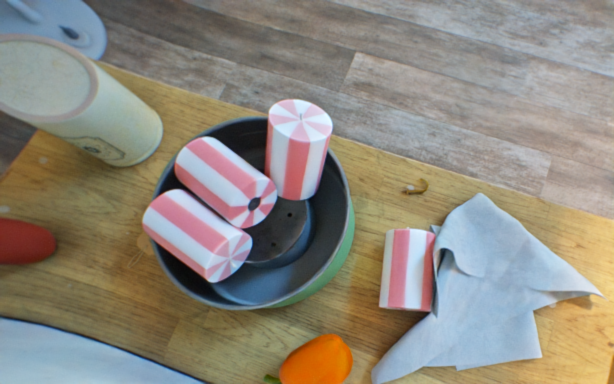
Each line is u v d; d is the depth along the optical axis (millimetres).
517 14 1535
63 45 490
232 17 1588
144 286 543
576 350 501
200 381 520
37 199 576
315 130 423
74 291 545
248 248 473
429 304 468
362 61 1519
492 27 1527
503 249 516
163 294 539
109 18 1601
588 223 535
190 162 439
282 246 544
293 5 1588
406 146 1437
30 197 577
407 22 1548
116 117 507
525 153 1411
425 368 504
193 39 1574
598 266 522
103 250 556
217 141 470
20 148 1494
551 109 1443
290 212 554
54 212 571
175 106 601
